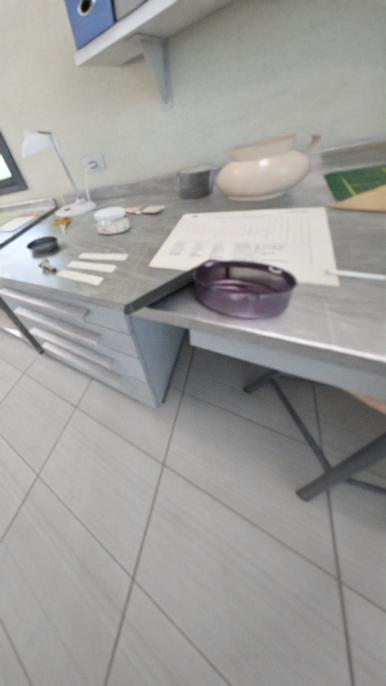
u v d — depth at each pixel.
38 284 0.516
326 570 0.462
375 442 0.364
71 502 0.674
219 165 0.649
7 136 1.012
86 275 0.480
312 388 0.715
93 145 0.817
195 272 0.315
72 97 0.743
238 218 0.474
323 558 0.474
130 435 0.767
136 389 0.697
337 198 0.419
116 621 0.490
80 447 0.785
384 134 0.458
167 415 0.781
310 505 0.534
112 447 0.755
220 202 0.566
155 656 0.445
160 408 0.806
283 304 0.251
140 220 0.633
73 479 0.718
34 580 0.573
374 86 0.428
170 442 0.717
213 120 0.589
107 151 0.804
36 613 0.531
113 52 0.477
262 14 0.441
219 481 0.613
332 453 0.590
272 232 0.399
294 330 0.246
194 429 0.725
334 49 0.424
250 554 0.505
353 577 0.447
